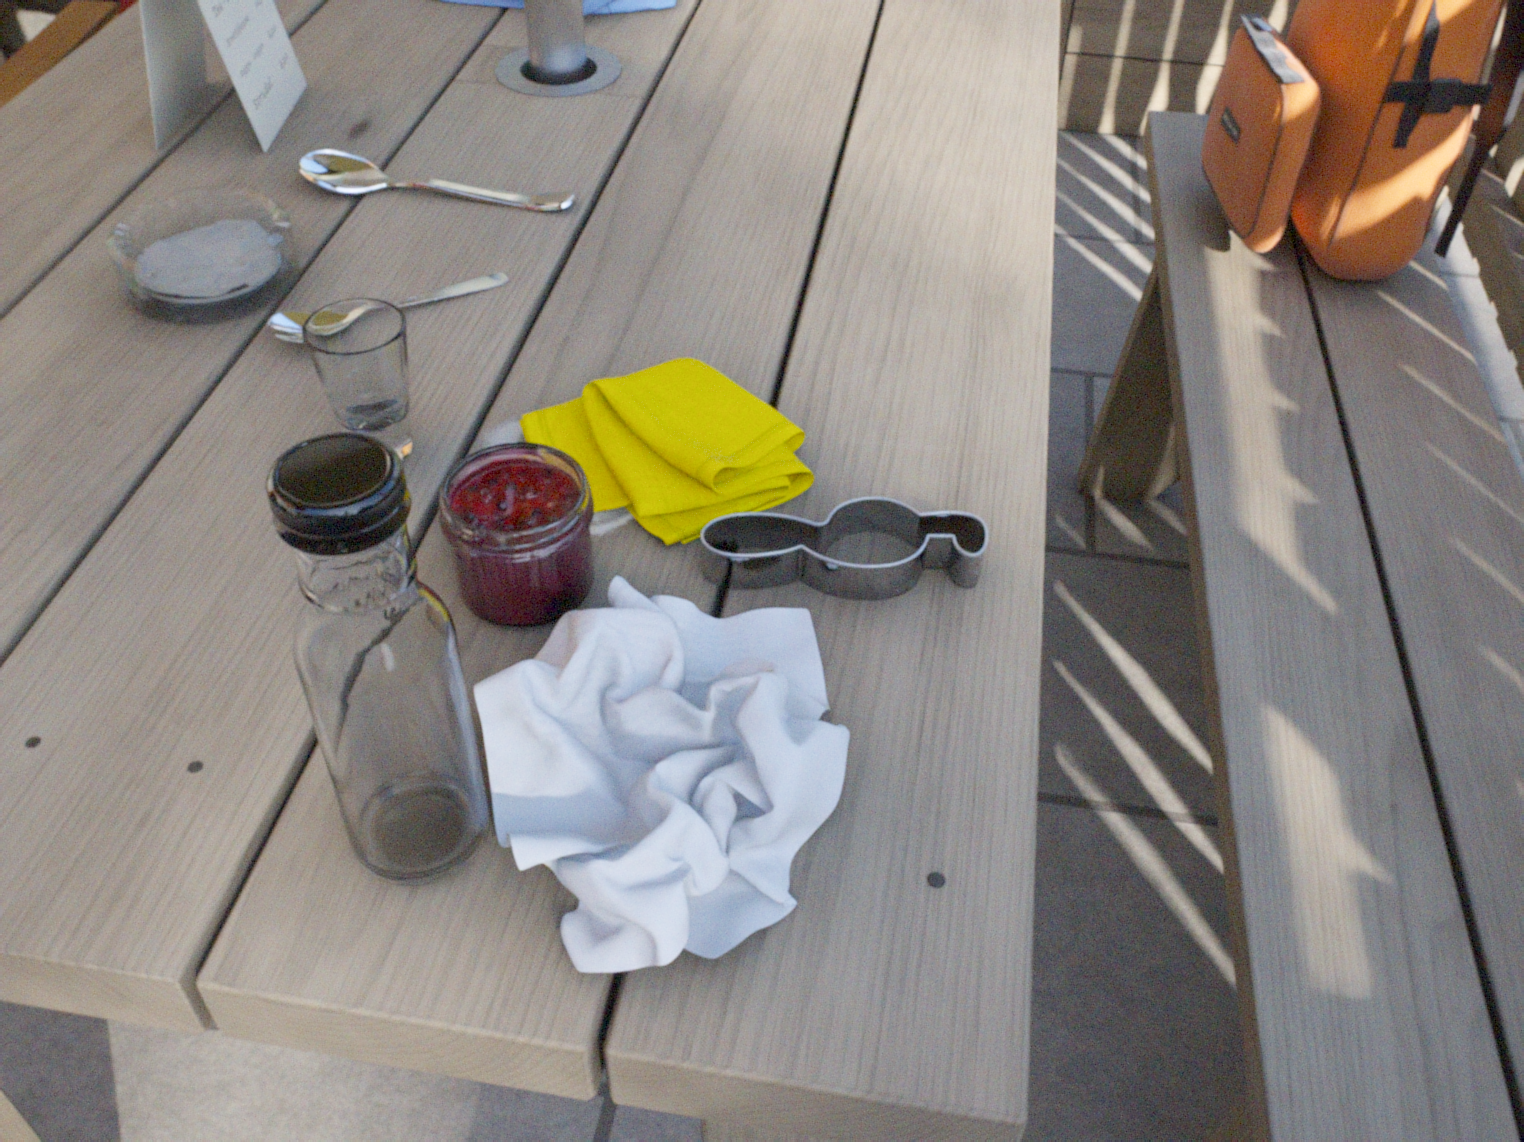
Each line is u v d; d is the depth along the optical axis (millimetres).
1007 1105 453
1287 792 923
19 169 900
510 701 534
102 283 803
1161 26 2454
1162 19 2446
